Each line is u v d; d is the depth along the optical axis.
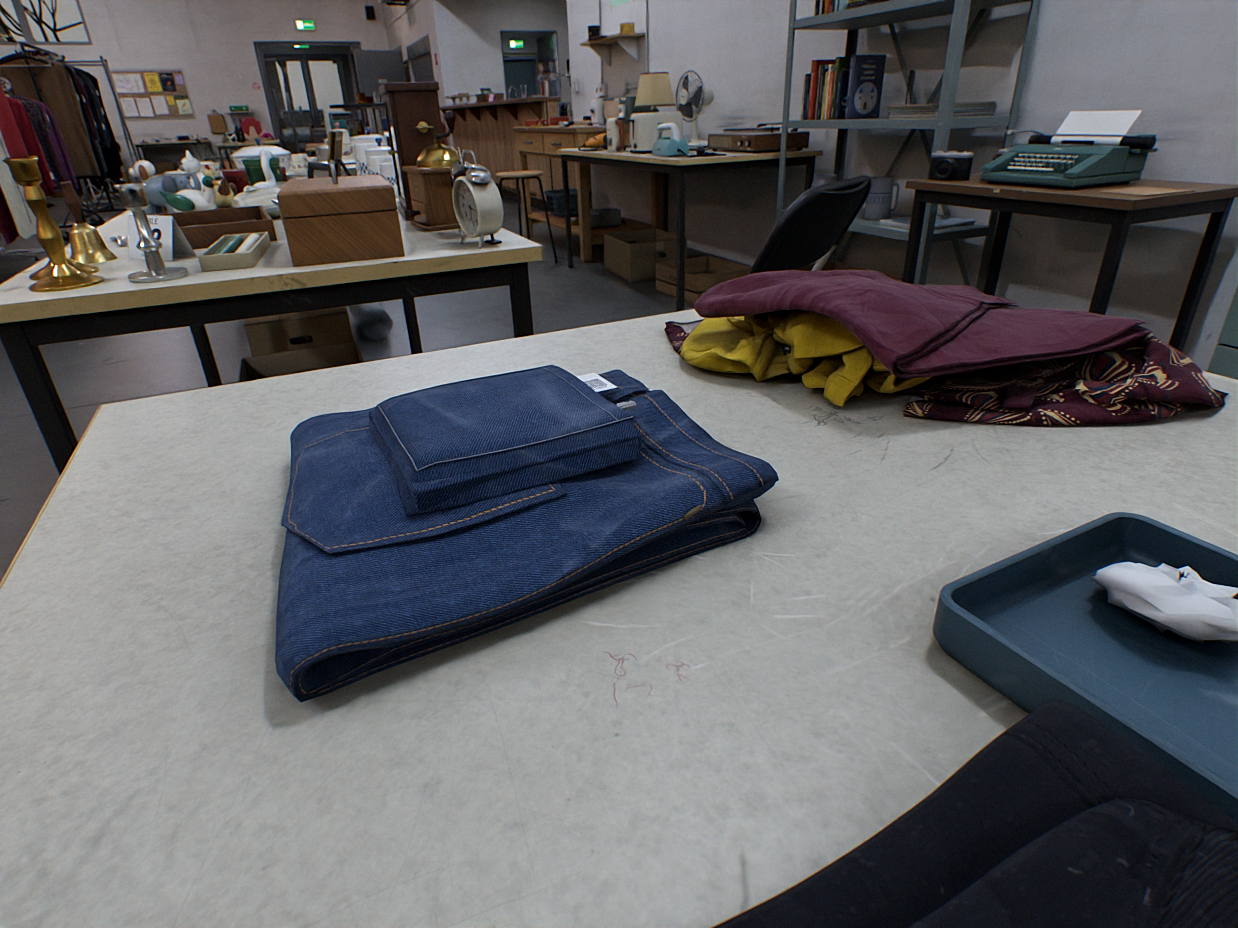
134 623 0.312
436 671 0.278
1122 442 0.439
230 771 0.238
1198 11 1.957
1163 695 0.249
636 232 4.596
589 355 0.634
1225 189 1.837
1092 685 0.254
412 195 1.423
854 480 0.407
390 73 12.757
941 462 0.423
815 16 2.777
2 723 0.261
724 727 0.248
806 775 0.229
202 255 1.073
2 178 4.626
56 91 6.284
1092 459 0.420
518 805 0.223
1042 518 0.363
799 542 0.351
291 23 12.980
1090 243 2.355
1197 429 0.452
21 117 5.311
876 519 0.368
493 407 0.388
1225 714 0.240
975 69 2.603
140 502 0.413
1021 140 2.499
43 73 6.203
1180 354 0.497
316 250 1.080
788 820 0.215
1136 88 2.136
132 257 1.192
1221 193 1.836
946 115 2.335
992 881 0.175
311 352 2.435
